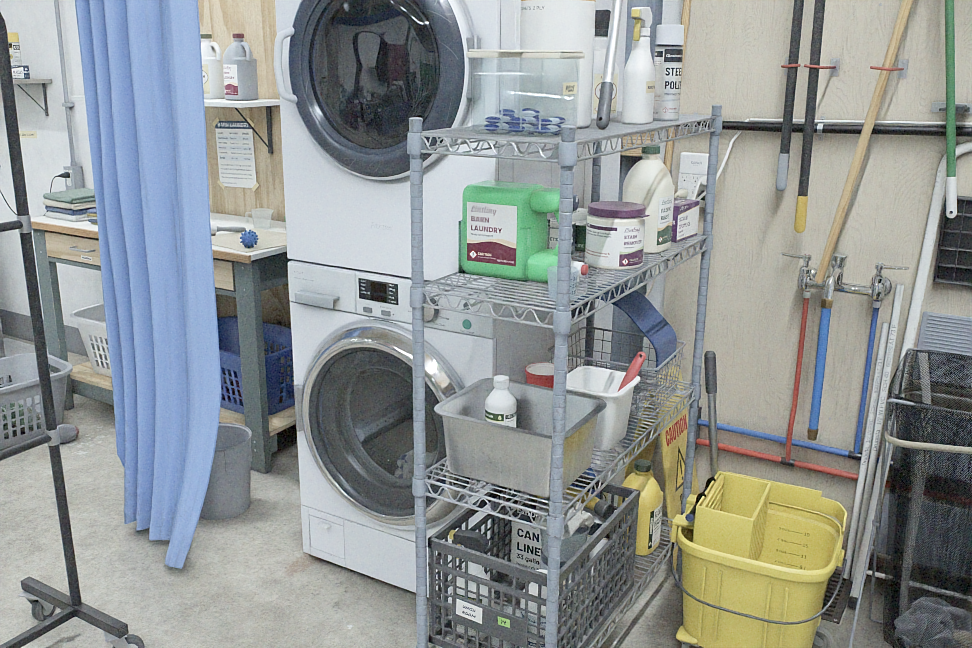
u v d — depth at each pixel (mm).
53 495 3282
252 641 2482
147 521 2993
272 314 3990
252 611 2616
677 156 2893
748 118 2751
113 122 2583
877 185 2609
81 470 3481
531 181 2370
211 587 2731
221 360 3561
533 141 1665
